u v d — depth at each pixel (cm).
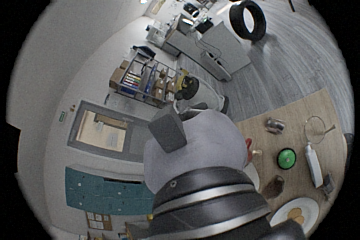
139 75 197.5
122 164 156.5
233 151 5.3
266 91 85.1
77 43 85.4
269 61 82.5
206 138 5.7
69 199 47.7
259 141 29.5
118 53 211.0
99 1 53.3
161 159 5.6
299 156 15.4
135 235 99.3
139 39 273.9
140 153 186.9
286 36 54.0
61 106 102.7
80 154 112.3
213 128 6.7
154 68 227.6
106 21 126.4
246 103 105.0
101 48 179.1
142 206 108.8
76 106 125.1
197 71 213.0
